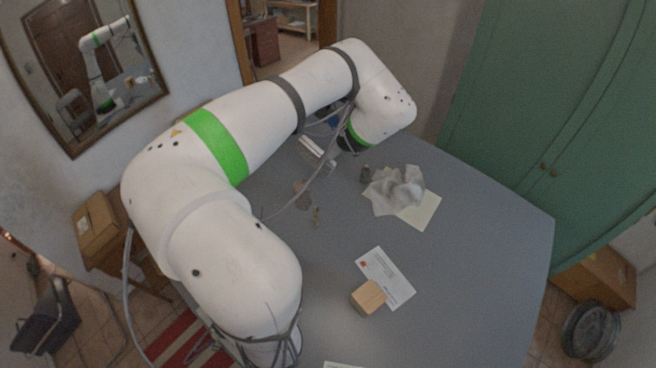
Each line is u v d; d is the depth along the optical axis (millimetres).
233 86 1420
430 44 1480
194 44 1058
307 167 1117
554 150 849
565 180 879
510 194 1030
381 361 639
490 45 805
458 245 877
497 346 632
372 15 1604
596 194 774
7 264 1033
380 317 725
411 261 843
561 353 1147
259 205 988
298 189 875
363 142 553
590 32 473
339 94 433
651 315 664
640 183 560
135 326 1323
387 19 1554
